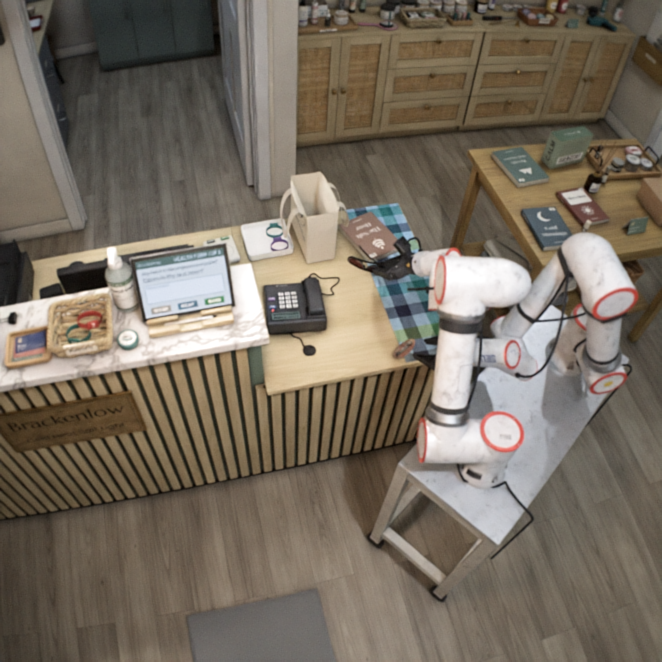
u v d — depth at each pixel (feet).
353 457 8.132
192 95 13.394
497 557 7.325
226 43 11.430
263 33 8.477
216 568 7.145
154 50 13.906
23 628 6.491
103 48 13.464
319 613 6.824
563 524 7.597
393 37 10.436
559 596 7.006
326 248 6.741
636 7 11.412
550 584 7.104
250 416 6.361
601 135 13.198
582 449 8.283
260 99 9.421
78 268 5.235
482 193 11.587
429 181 11.730
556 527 7.572
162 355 4.797
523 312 5.225
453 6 10.918
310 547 7.359
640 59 11.606
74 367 4.692
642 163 8.070
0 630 6.436
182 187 11.368
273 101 9.564
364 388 6.563
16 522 7.317
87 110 13.005
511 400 5.791
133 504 7.589
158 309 4.907
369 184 11.591
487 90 11.901
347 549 7.359
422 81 11.420
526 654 6.571
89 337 4.791
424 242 10.675
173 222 10.771
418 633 6.741
